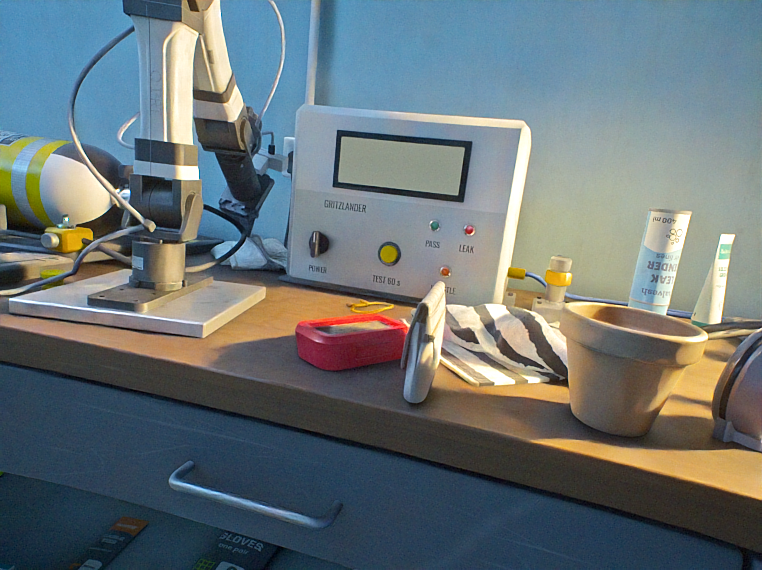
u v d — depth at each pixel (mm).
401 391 510
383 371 558
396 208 854
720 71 988
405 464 478
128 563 1195
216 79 779
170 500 559
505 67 1080
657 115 1023
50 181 853
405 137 827
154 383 536
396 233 861
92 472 582
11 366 590
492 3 1068
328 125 862
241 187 964
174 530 1305
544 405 518
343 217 881
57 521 1310
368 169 851
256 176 980
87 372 557
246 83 1239
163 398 547
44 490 1417
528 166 1099
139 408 550
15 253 817
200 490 500
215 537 1294
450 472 468
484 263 830
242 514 537
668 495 417
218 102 804
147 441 555
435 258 850
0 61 1409
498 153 797
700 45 989
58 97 1385
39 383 580
